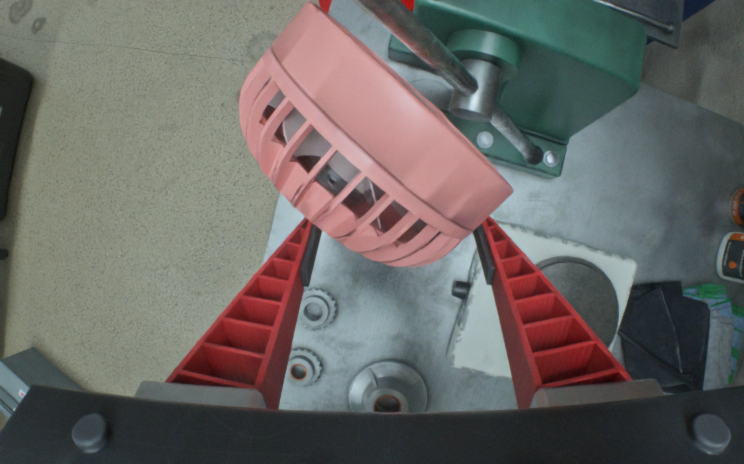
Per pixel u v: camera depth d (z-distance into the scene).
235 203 1.556
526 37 0.300
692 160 0.595
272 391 0.101
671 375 0.536
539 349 0.110
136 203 1.579
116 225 1.590
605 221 0.610
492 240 0.141
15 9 1.569
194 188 1.562
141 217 1.581
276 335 0.107
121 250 1.594
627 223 0.607
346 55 0.109
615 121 0.600
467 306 0.581
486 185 0.123
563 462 0.055
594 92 0.357
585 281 0.556
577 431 0.059
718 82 0.825
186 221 1.571
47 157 1.595
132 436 0.060
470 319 0.580
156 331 1.604
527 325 0.105
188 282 1.584
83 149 1.582
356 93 0.109
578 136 0.605
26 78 1.515
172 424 0.063
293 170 0.128
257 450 0.059
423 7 0.296
